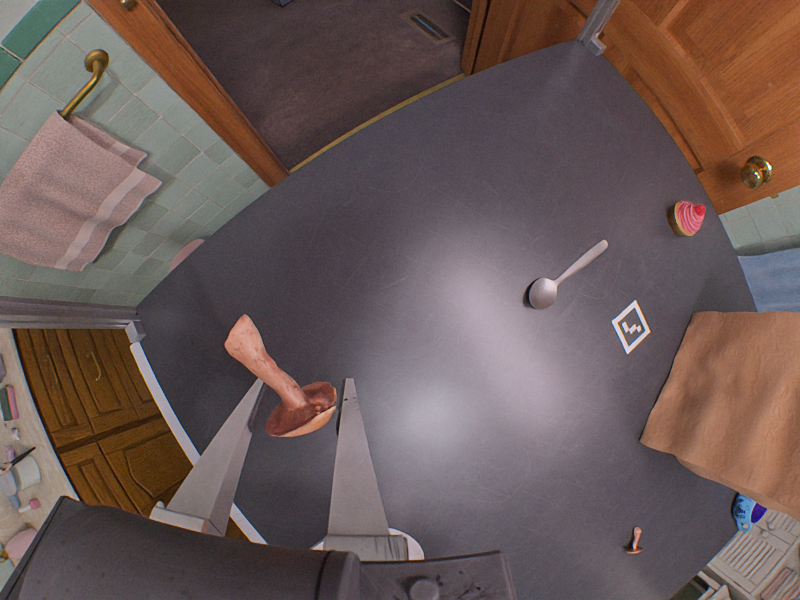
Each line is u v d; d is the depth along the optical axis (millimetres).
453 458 476
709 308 473
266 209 500
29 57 237
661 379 471
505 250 488
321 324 490
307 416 143
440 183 495
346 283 492
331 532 88
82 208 527
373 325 488
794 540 537
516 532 467
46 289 685
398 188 496
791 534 564
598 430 471
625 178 488
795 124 261
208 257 499
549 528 465
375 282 491
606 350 477
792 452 181
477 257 489
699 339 426
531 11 716
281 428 142
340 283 492
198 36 1452
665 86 504
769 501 220
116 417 843
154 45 412
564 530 464
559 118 496
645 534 455
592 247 485
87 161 452
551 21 682
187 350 494
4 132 288
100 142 478
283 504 479
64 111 334
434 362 484
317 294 492
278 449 483
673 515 455
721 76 353
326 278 493
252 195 1211
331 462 480
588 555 458
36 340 637
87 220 580
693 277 477
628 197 487
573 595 453
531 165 493
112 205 614
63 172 418
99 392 825
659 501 459
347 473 110
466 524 470
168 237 1041
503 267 487
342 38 1412
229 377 490
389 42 1403
